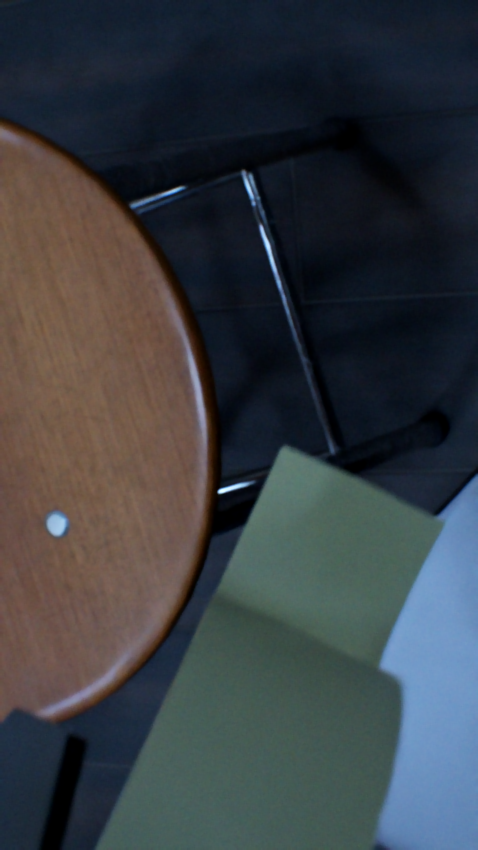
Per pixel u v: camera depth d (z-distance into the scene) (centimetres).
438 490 107.0
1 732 10.1
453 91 100.1
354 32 102.0
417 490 107.6
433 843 25.9
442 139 101.2
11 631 62.8
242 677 9.9
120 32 109.3
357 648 12.8
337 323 107.4
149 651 60.0
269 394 110.8
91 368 58.3
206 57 106.9
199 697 9.6
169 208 110.8
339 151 104.4
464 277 102.7
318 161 105.2
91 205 56.6
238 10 105.1
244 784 9.2
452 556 24.6
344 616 13.0
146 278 56.3
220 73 106.8
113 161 111.8
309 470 12.9
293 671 10.3
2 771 9.8
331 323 107.6
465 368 104.2
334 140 99.4
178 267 111.6
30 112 113.8
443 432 103.6
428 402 105.8
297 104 104.9
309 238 106.8
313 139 94.8
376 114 102.7
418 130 101.7
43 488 60.6
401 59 101.1
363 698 10.3
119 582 59.9
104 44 110.0
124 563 59.6
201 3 106.1
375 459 89.7
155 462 58.0
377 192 104.0
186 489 57.6
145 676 120.8
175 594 58.8
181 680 9.7
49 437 59.9
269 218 86.6
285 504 13.0
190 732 9.4
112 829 8.8
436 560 24.7
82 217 56.9
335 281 106.7
